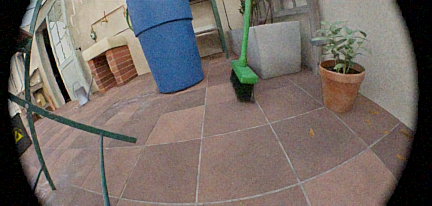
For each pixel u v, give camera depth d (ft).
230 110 1.634
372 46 0.816
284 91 1.703
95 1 4.658
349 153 0.658
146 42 2.235
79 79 5.673
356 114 0.919
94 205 0.679
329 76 0.963
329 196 0.495
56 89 7.190
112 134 1.239
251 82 1.488
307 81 1.782
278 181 0.723
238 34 3.101
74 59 5.121
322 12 1.440
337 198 0.458
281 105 1.452
